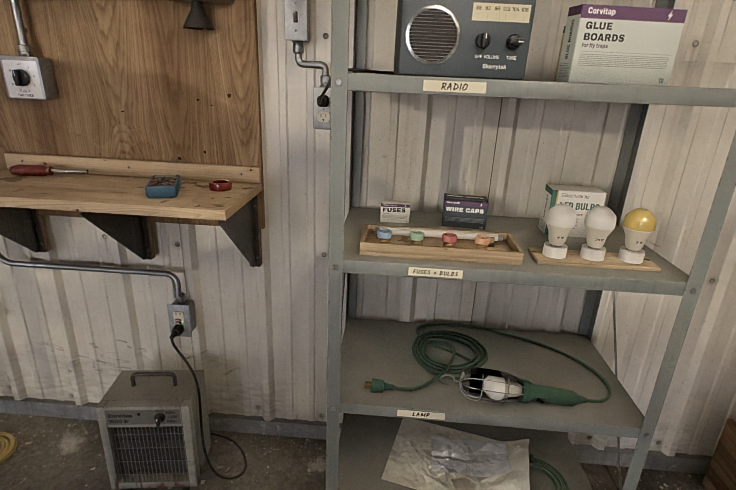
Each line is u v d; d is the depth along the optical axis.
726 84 1.155
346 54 0.802
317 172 1.310
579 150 1.236
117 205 1.041
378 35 1.174
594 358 1.281
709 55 1.120
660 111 1.185
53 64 1.221
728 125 1.189
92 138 1.284
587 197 1.103
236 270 1.433
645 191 1.262
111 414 1.282
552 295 1.388
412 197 1.296
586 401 1.083
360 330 1.367
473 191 1.292
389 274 0.944
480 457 1.391
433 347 1.298
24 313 1.551
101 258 1.457
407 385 1.135
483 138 1.244
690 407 1.468
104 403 1.288
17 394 1.652
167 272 1.395
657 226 1.277
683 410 1.474
